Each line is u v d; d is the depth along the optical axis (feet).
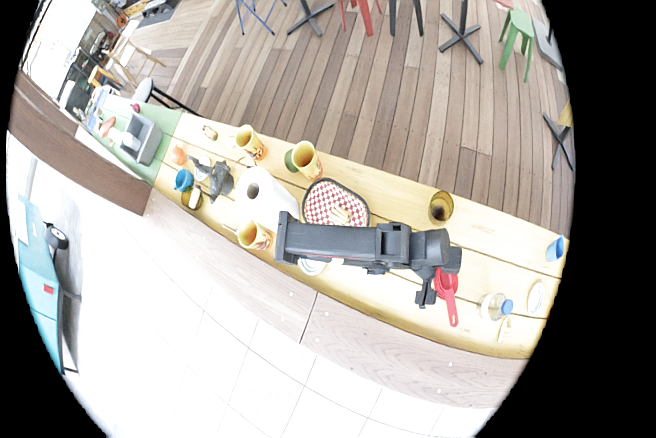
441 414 3.538
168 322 6.958
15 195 9.276
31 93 4.903
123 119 5.652
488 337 1.749
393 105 6.337
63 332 9.977
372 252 1.541
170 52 11.871
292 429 4.700
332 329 2.334
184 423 5.605
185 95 9.965
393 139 6.072
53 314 7.177
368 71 6.940
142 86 7.133
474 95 5.466
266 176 2.465
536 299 1.521
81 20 28.600
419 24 6.297
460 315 1.989
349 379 4.728
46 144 2.217
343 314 2.344
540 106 4.421
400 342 2.038
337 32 7.838
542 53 4.446
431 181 5.394
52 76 21.965
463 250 2.184
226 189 3.487
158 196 3.897
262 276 2.798
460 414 3.282
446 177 5.264
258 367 5.558
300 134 7.166
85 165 2.876
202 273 3.115
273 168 3.379
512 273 1.832
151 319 7.256
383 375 1.987
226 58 9.611
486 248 2.070
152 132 4.375
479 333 1.820
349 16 7.873
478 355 1.633
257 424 5.009
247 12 9.315
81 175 2.834
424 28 6.698
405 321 2.218
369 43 7.226
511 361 1.371
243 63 9.086
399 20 7.072
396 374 1.941
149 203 3.948
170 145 4.413
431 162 5.518
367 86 6.808
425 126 5.826
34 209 11.409
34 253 7.489
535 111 4.475
